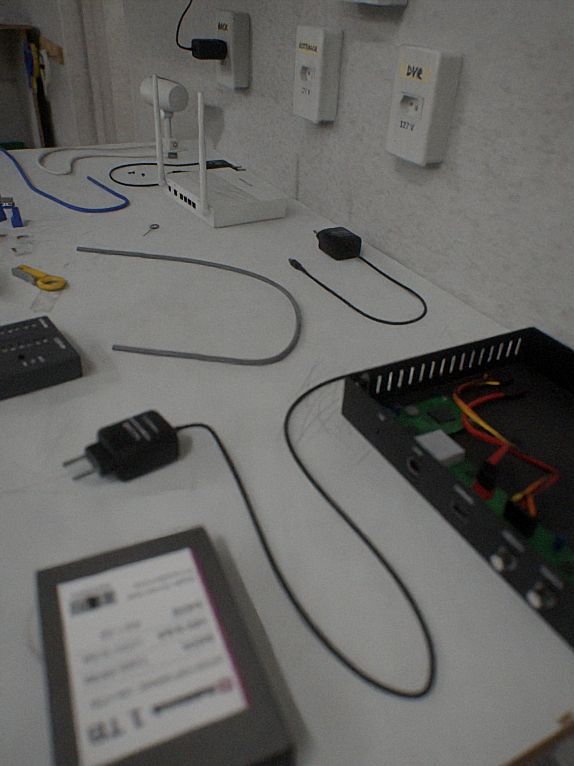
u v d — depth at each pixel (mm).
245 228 926
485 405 562
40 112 3223
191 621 336
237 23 1056
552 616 368
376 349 644
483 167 677
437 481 439
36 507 436
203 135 850
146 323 666
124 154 1223
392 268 825
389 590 391
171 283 753
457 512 427
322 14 875
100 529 422
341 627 367
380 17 770
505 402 568
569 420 549
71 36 2345
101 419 523
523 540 375
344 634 364
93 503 442
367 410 501
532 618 379
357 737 315
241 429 521
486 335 681
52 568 361
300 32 872
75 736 285
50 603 342
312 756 307
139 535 419
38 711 319
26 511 432
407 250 824
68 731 286
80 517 430
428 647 356
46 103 3005
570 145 580
